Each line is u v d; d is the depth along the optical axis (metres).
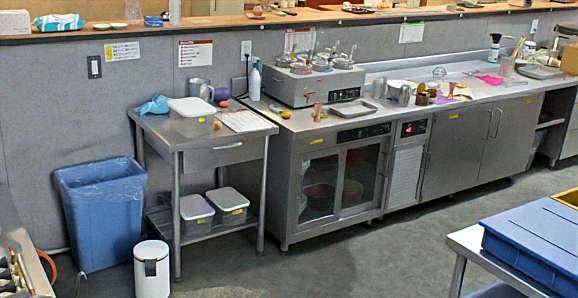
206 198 3.438
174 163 2.718
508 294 2.125
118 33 2.902
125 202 2.955
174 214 2.824
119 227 2.995
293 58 3.415
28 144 2.858
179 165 2.745
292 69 3.239
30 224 3.010
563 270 1.680
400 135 3.388
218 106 3.198
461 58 4.496
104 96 2.992
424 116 3.451
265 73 3.412
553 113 4.572
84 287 2.889
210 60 3.270
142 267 2.708
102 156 3.104
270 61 3.508
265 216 3.303
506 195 4.195
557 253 1.752
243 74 3.431
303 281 3.052
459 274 2.051
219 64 3.314
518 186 4.355
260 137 2.927
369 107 3.319
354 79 3.398
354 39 3.830
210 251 3.265
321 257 3.278
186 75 3.219
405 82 3.592
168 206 3.317
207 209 3.054
